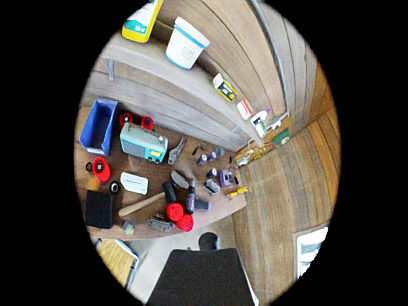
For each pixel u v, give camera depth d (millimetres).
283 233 1047
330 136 604
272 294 705
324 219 530
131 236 285
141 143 363
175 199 478
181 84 252
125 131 315
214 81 367
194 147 788
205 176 755
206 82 322
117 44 95
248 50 312
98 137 291
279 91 509
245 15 182
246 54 331
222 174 820
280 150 1363
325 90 381
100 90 248
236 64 376
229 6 160
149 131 406
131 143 339
